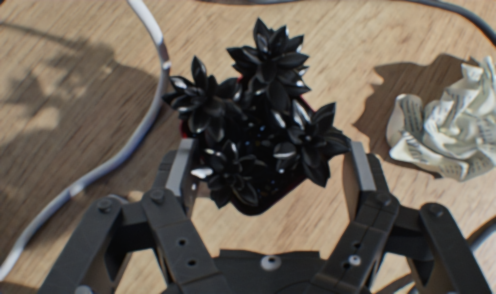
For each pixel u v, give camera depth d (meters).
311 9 0.276
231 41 0.270
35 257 0.243
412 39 0.275
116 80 0.264
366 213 0.145
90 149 0.256
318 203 0.254
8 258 0.236
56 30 0.269
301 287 0.120
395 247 0.151
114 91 0.262
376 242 0.126
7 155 0.253
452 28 0.279
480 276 0.117
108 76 0.264
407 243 0.148
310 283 0.111
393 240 0.150
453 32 0.278
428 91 0.269
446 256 0.126
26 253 0.243
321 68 0.269
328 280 0.112
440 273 0.126
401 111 0.251
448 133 0.251
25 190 0.250
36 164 0.253
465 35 0.278
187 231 0.132
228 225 0.251
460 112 0.235
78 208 0.249
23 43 0.267
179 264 0.121
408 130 0.262
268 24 0.273
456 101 0.235
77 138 0.256
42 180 0.251
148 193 0.156
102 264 0.136
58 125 0.258
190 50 0.269
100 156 0.255
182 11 0.273
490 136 0.243
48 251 0.244
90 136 0.257
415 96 0.250
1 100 0.259
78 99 0.261
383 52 0.273
